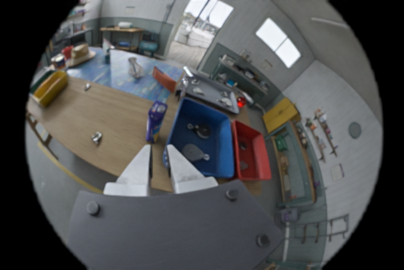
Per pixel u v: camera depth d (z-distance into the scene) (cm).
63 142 13.1
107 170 20.8
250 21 132.4
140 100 38.9
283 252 80.2
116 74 38.3
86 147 19.1
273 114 257.4
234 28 155.9
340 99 88.0
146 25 142.2
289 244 85.8
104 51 38.2
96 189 55.6
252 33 157.2
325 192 86.7
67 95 17.8
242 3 97.4
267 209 134.8
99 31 102.1
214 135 47.7
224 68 209.0
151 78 48.7
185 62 274.7
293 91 232.2
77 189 40.4
